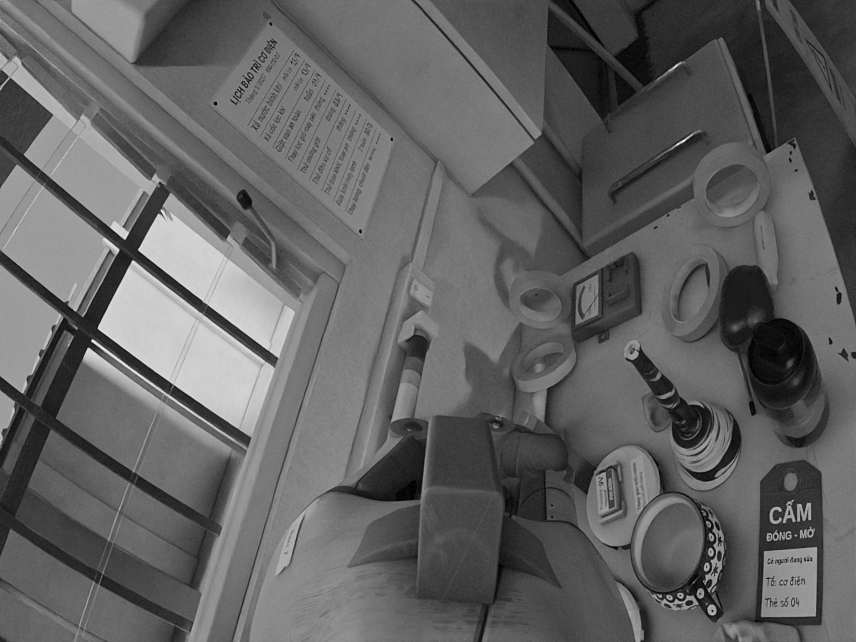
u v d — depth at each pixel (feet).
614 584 0.349
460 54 2.360
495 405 2.667
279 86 2.257
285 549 0.351
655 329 2.137
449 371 2.505
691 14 7.135
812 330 1.473
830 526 1.169
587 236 3.463
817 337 1.446
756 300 1.509
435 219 2.753
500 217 3.193
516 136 2.611
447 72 2.447
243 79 2.125
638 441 1.964
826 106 4.328
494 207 3.179
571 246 3.760
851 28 4.258
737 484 1.512
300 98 2.325
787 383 1.163
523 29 2.839
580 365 2.452
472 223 2.971
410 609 0.257
